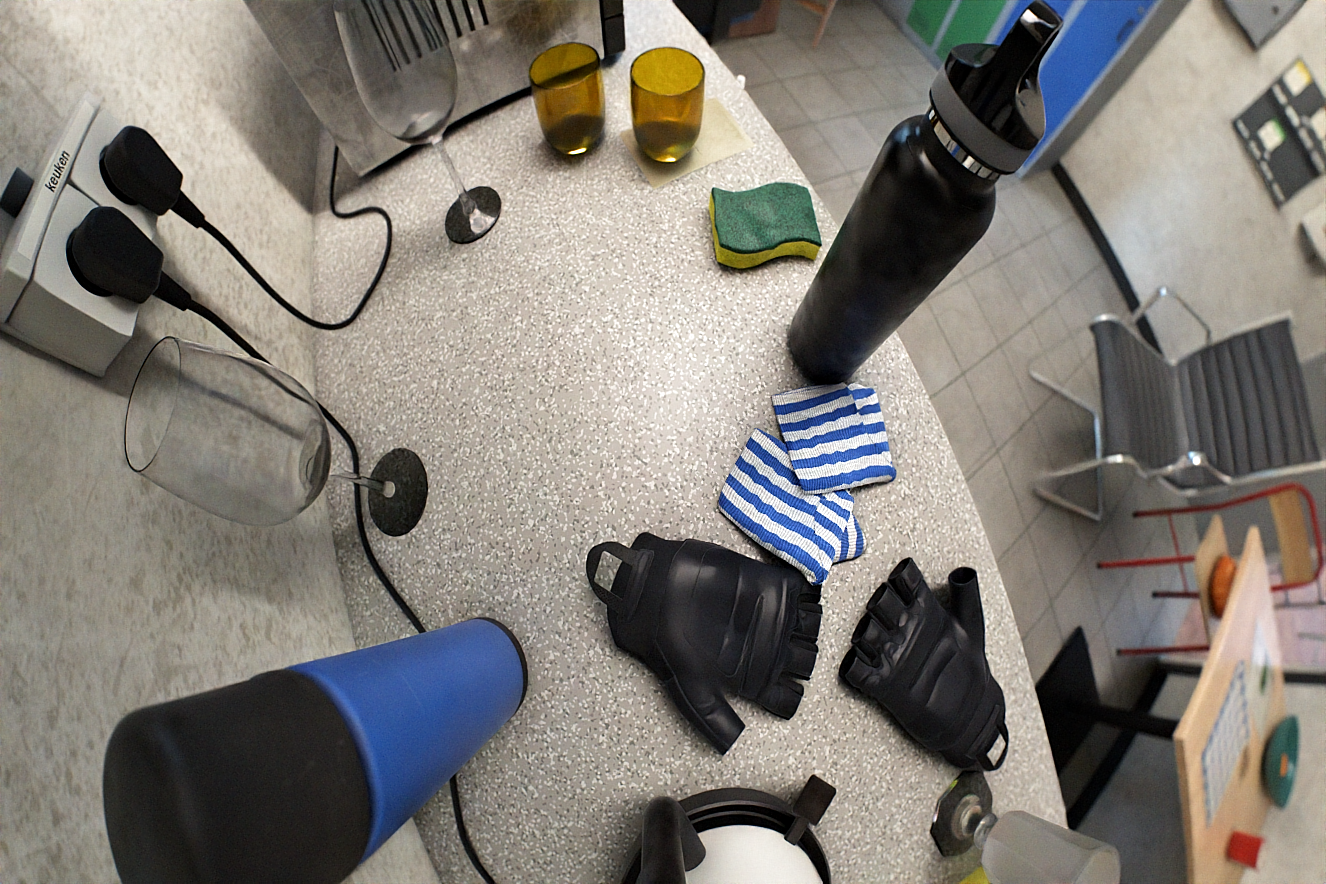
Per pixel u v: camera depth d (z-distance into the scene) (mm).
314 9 219
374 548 304
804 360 339
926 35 1810
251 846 52
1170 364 902
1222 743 364
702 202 398
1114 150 1322
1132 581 1181
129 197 107
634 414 342
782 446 328
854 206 223
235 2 233
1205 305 1084
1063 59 1159
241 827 52
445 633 221
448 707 168
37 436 63
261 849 54
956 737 251
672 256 380
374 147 369
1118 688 1066
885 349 367
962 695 258
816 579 285
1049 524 1238
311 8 217
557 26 374
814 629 286
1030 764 271
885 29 1950
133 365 131
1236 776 338
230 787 55
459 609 298
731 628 276
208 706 65
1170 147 1019
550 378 347
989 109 120
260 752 69
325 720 97
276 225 314
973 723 254
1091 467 930
